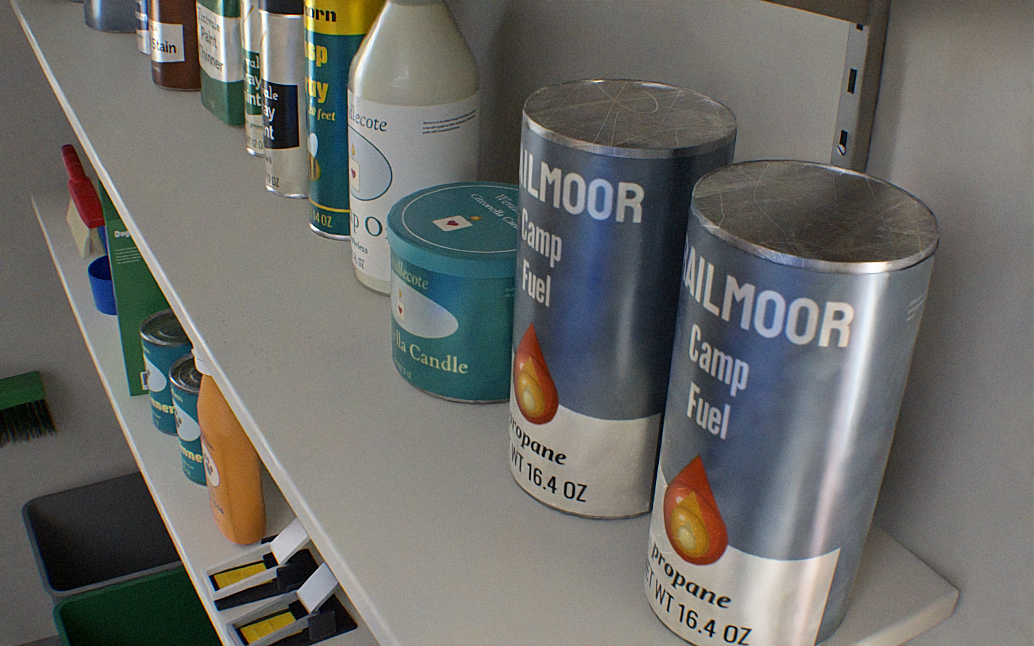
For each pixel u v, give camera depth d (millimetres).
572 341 543
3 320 1833
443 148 732
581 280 526
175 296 776
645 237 512
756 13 612
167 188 932
